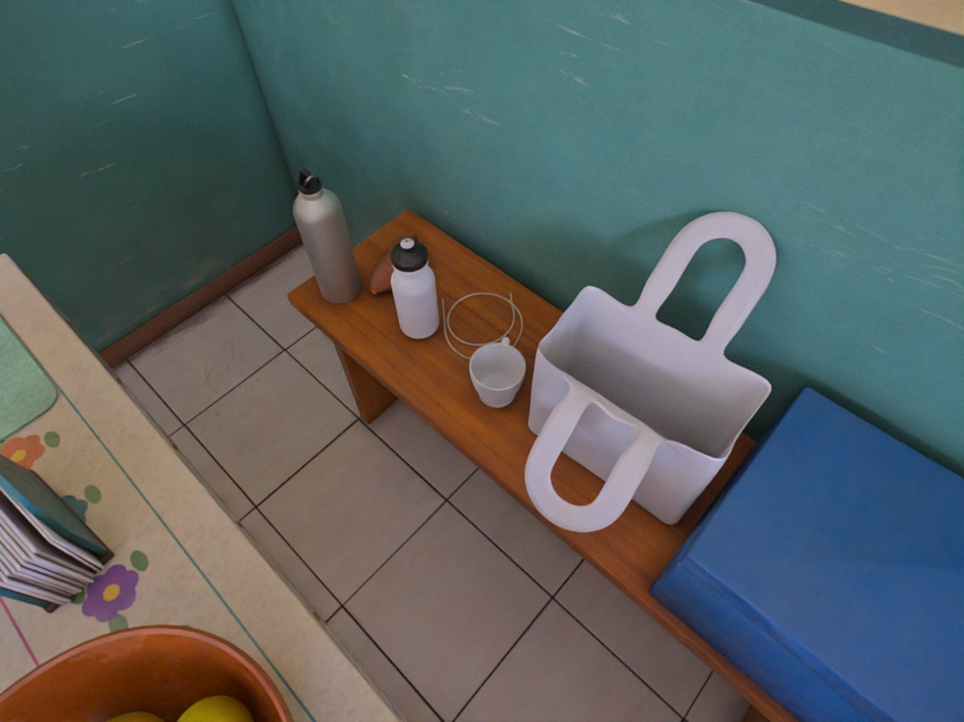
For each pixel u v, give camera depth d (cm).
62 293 135.6
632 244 87.7
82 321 143.2
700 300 85.1
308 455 141.4
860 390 75.5
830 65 55.1
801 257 69.4
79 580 50.4
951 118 51.5
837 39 53.5
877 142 56.4
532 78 81.1
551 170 89.9
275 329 163.5
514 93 85.2
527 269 111.4
